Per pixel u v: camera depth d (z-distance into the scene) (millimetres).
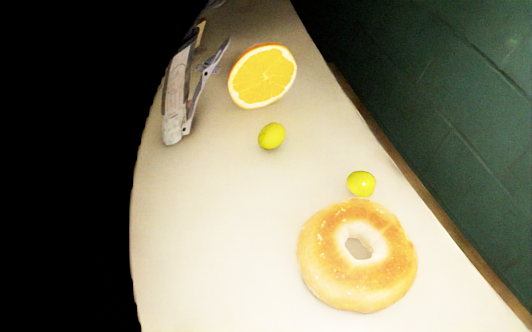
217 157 103
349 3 629
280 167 147
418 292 186
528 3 430
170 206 60
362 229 156
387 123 755
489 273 673
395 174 236
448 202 754
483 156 642
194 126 84
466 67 562
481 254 770
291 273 124
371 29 637
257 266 107
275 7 206
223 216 98
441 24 536
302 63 211
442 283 207
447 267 220
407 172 668
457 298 209
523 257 703
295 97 184
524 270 718
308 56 224
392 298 144
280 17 208
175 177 65
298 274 127
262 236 117
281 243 127
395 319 161
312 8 732
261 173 132
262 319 96
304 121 183
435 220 241
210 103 100
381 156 235
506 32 483
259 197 125
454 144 668
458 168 691
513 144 593
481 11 480
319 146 185
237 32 131
